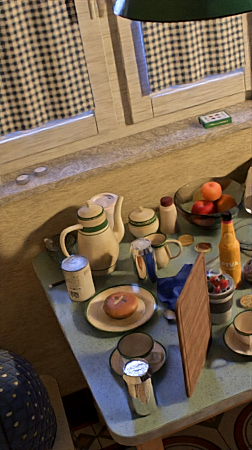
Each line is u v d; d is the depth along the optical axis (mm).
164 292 1762
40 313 2170
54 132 2004
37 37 1834
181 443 2247
